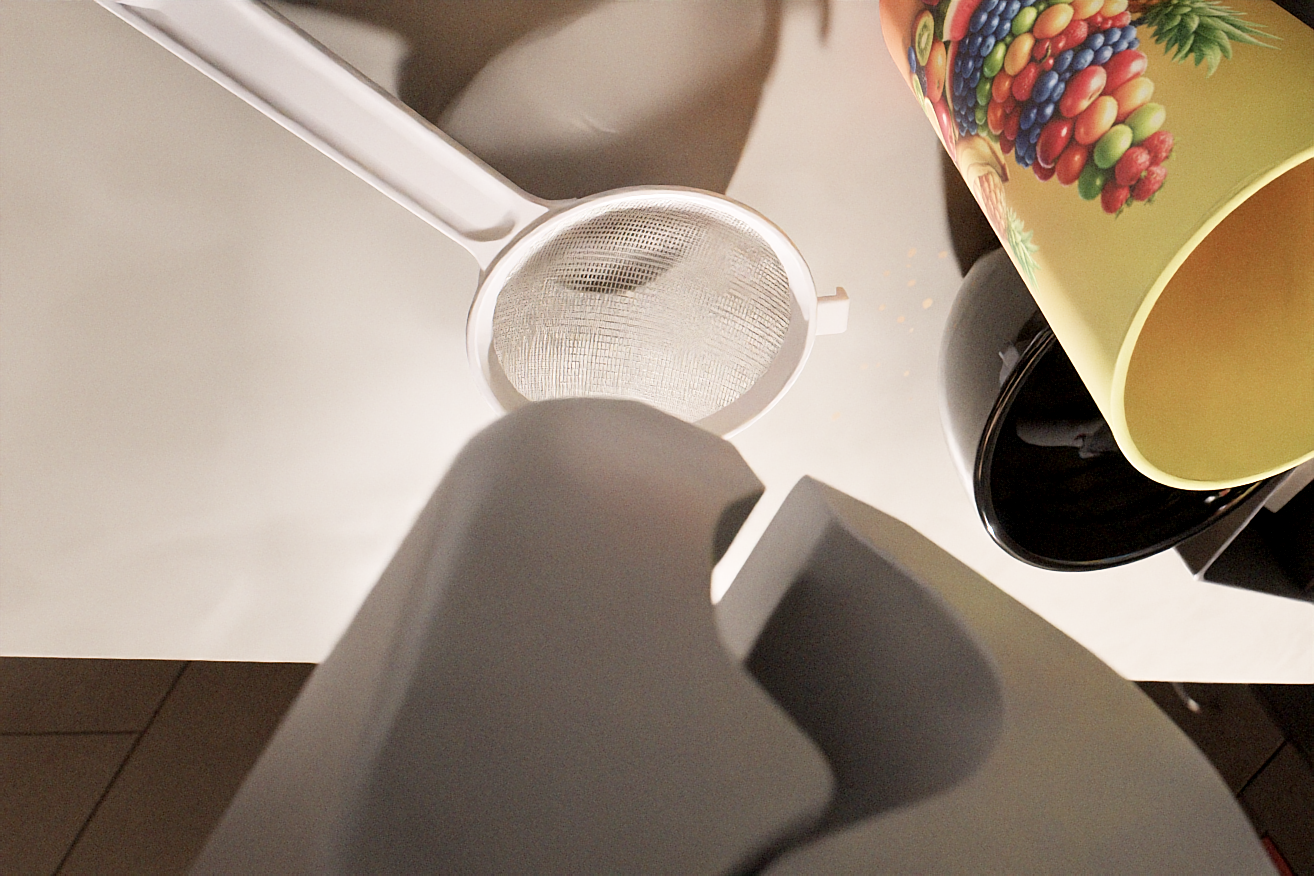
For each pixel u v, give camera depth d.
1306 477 0.451
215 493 0.261
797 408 0.336
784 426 0.338
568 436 0.096
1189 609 0.529
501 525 0.075
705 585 0.083
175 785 1.430
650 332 0.296
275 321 0.246
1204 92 0.199
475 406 0.282
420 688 0.058
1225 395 0.249
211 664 1.362
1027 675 0.102
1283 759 1.193
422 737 0.055
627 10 0.248
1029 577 0.447
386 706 0.056
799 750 0.072
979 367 0.293
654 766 0.063
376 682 0.058
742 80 0.270
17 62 0.199
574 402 0.112
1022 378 0.284
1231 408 0.247
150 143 0.216
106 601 0.262
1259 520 0.471
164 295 0.232
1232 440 0.240
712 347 0.294
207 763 1.437
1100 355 0.198
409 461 0.281
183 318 0.236
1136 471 0.379
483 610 0.066
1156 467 0.216
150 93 0.212
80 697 1.299
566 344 0.278
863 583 0.118
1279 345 0.257
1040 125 0.216
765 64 0.271
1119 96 0.206
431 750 0.055
